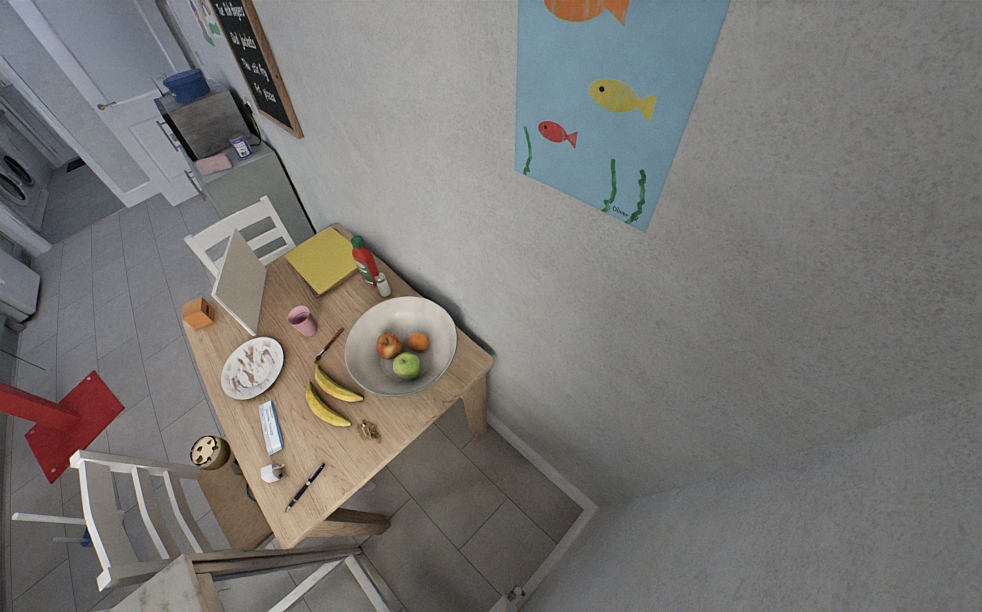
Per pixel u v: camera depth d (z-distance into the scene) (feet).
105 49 5.800
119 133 6.864
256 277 3.307
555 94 1.102
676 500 2.002
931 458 0.652
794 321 0.941
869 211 0.645
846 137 0.605
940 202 0.535
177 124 4.215
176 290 6.665
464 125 1.545
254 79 3.417
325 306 3.272
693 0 0.656
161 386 5.183
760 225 0.868
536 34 0.996
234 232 2.999
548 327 2.139
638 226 1.204
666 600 1.278
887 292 0.698
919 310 0.659
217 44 3.970
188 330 3.075
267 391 2.685
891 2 0.436
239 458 2.317
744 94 0.708
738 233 0.934
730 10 0.621
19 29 5.266
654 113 0.904
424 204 2.344
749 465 1.467
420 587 3.609
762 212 0.844
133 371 5.350
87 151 7.476
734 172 0.840
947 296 0.600
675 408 1.664
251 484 2.203
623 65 0.876
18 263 6.338
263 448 2.379
